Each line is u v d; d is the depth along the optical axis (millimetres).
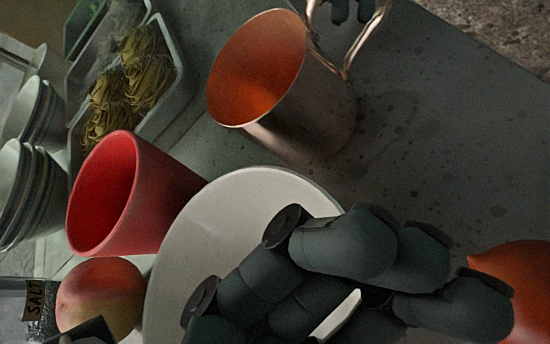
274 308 88
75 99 603
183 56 415
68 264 459
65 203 465
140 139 243
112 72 447
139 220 225
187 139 367
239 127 190
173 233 220
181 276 224
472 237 171
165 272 220
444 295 66
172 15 495
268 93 271
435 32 219
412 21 233
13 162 494
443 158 192
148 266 340
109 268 291
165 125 394
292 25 211
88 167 285
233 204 214
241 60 239
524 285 104
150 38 404
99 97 439
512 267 109
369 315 82
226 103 237
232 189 206
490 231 167
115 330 282
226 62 233
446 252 62
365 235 56
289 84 275
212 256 230
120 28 487
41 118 524
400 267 62
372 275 58
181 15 475
